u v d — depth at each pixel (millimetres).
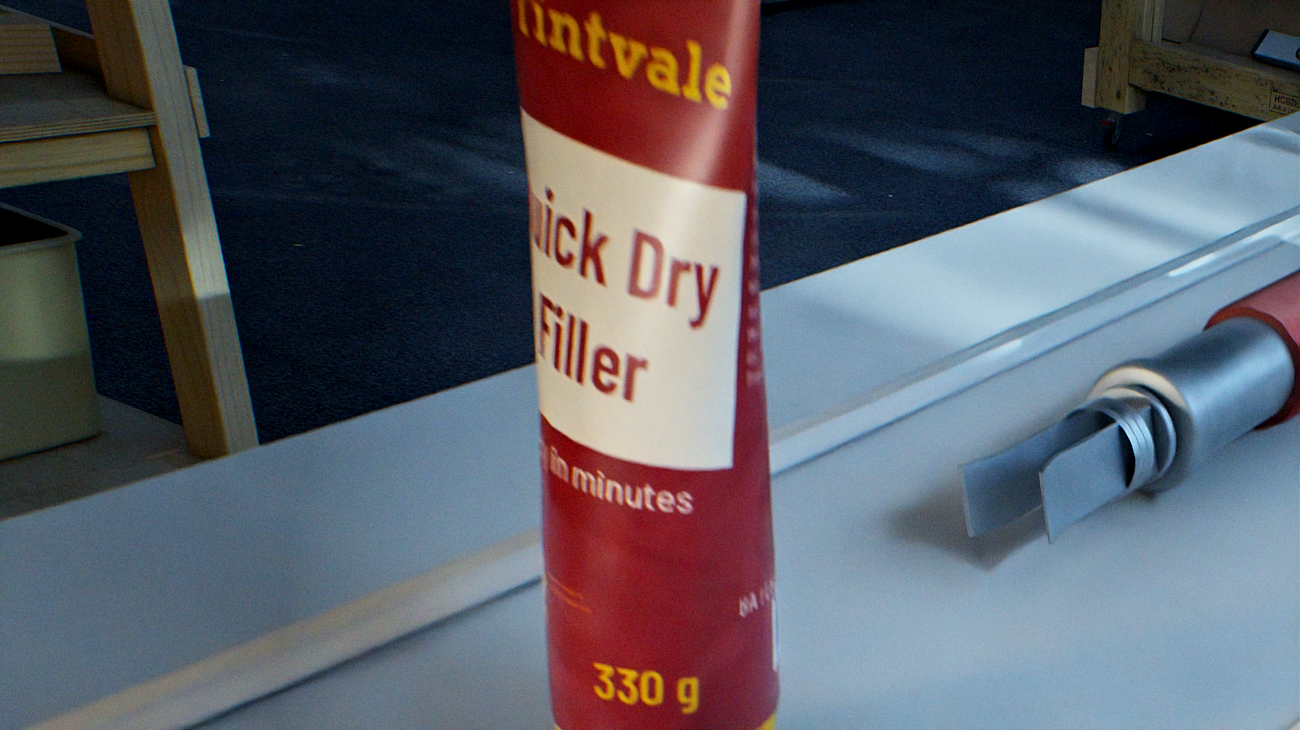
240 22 4108
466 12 4495
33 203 2953
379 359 2582
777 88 4242
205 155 3275
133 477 1970
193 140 1873
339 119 3575
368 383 2505
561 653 381
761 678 392
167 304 1951
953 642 494
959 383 659
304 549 502
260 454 550
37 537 493
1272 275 822
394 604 474
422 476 549
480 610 483
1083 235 846
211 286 1934
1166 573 545
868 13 5114
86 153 1806
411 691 446
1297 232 881
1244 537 573
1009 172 3843
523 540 515
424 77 3926
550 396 363
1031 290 767
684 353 342
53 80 1875
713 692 382
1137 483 563
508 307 2817
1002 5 5448
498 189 3325
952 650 490
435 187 3288
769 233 3294
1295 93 3757
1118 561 549
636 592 366
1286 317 632
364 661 456
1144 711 472
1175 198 919
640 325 343
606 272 344
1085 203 893
